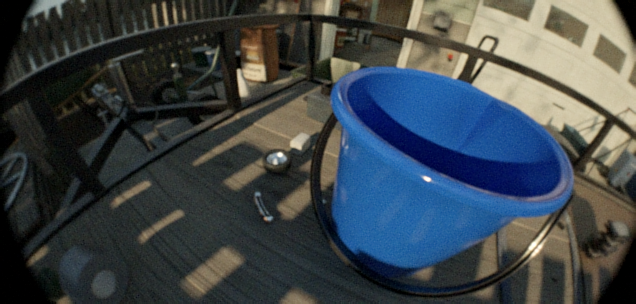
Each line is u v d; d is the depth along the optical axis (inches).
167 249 10.77
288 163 16.58
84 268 5.44
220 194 15.13
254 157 19.02
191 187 15.20
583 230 12.65
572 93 17.06
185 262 10.38
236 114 24.61
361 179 7.31
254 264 11.14
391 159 4.94
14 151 18.19
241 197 15.18
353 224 9.18
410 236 6.84
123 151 41.95
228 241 12.11
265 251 11.94
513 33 61.63
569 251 11.24
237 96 23.73
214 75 85.42
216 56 57.31
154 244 10.81
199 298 8.88
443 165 14.06
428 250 7.11
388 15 221.98
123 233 10.84
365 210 7.83
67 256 5.36
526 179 7.63
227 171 17.15
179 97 52.88
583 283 7.93
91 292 5.28
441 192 4.32
